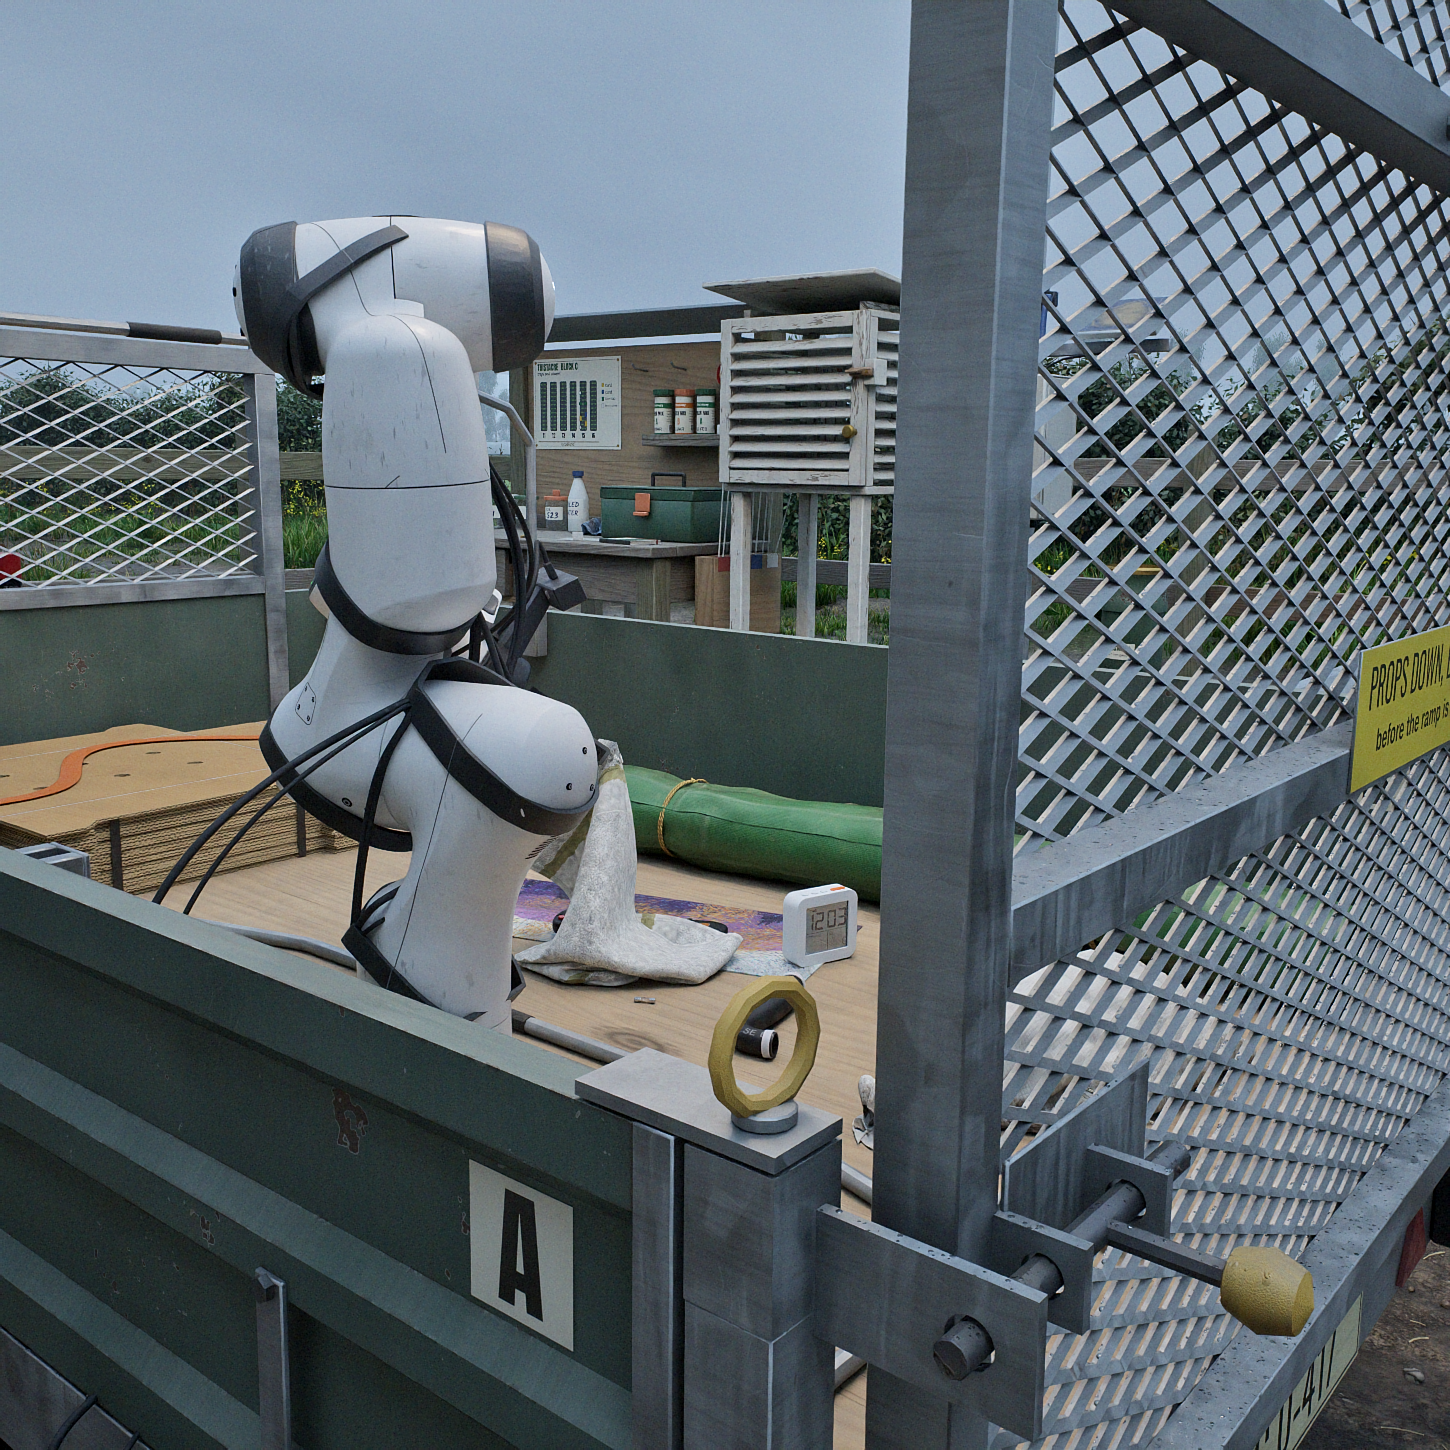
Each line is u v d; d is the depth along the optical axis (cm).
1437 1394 173.7
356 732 98.4
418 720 96.1
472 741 94.9
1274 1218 91.3
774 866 184.3
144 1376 80.0
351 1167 66.7
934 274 45.8
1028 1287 46.1
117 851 176.9
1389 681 83.5
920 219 45.9
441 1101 59.6
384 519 93.0
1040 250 46.3
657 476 450.0
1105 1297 70.9
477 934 100.4
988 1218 51.8
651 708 217.1
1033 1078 118.7
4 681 221.1
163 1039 76.4
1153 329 60.8
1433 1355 180.6
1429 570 100.2
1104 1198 55.3
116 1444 82.7
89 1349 83.5
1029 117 44.7
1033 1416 46.0
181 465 412.9
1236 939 146.0
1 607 218.8
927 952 49.3
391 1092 61.7
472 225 100.8
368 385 91.6
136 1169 77.3
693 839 190.0
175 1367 79.3
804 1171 49.8
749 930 168.5
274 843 194.3
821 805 183.7
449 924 99.0
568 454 473.5
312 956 158.7
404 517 93.0
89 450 392.1
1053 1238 50.6
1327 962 93.4
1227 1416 78.9
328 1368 70.0
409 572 93.9
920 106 45.4
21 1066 86.8
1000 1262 52.1
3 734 221.9
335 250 97.1
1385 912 102.8
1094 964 64.6
